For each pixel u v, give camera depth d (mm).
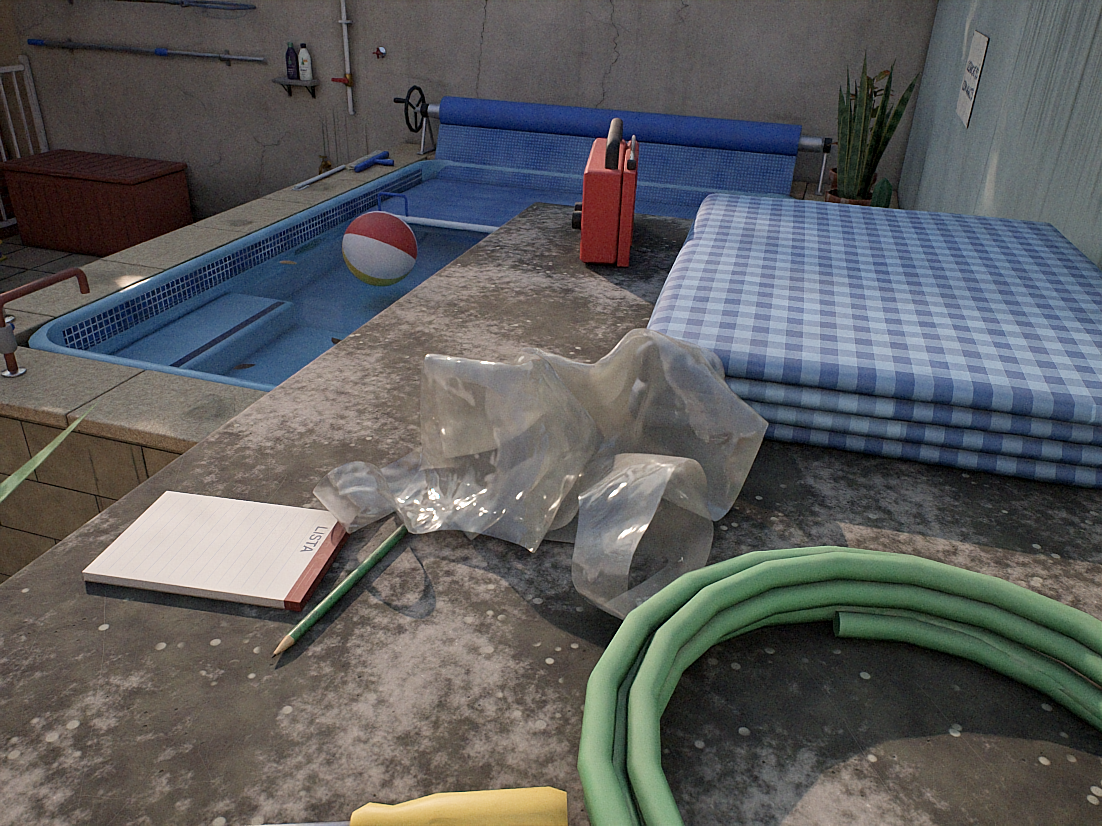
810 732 480
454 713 483
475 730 473
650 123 4562
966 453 729
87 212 5560
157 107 5717
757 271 936
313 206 3955
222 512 634
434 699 492
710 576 523
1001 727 488
